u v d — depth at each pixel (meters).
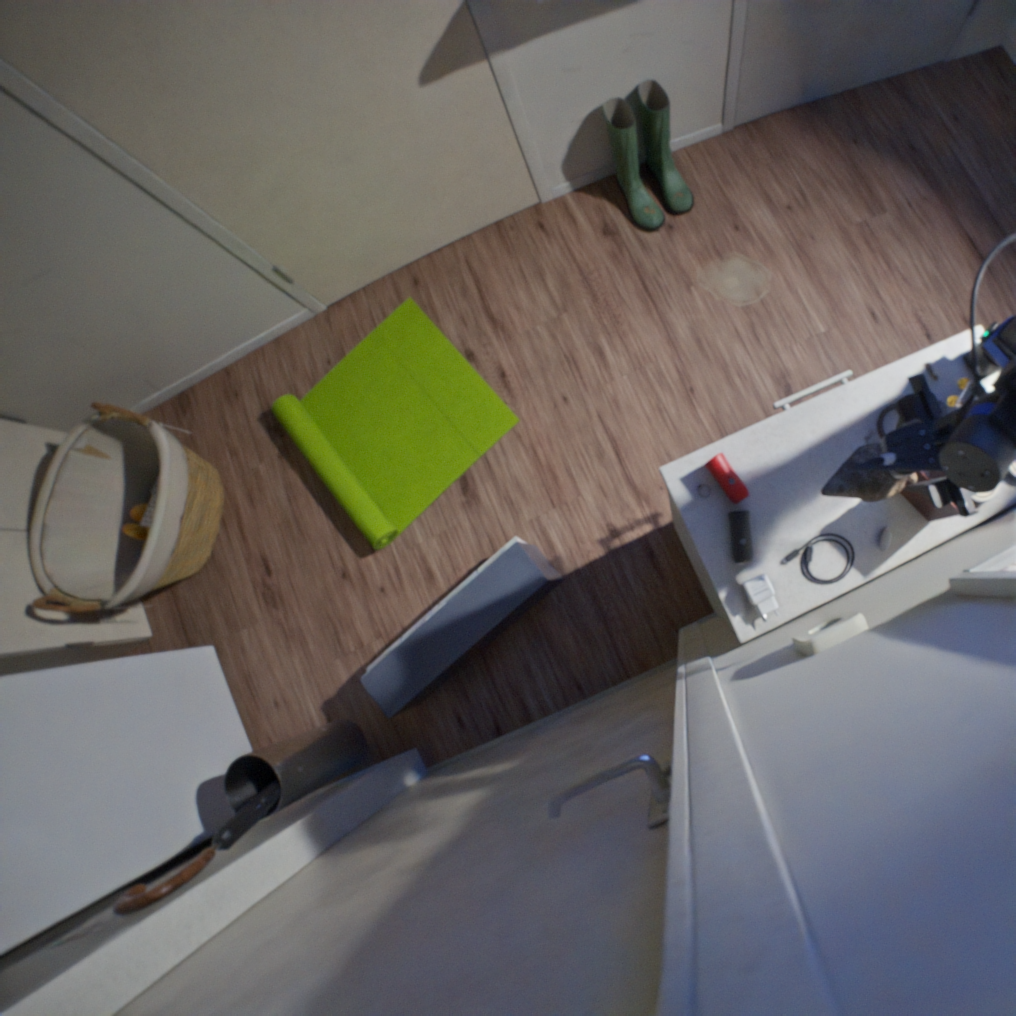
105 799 1.112
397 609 1.664
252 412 1.722
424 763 1.619
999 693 0.305
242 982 0.554
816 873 0.224
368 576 1.673
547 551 1.685
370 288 1.766
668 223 1.792
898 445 0.556
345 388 1.727
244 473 1.702
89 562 1.472
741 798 0.321
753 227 1.793
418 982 0.411
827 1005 0.144
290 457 1.708
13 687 1.044
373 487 1.696
